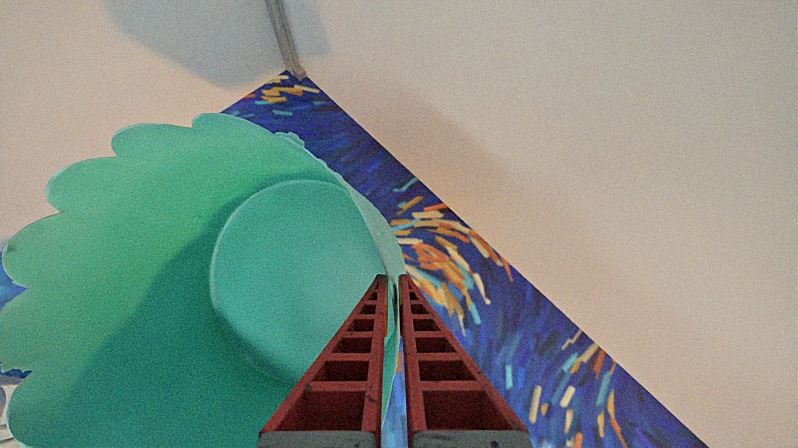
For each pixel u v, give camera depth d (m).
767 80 0.172
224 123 0.140
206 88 0.541
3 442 0.351
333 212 0.251
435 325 0.100
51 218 0.155
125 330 0.201
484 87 0.319
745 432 0.376
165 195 0.198
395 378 0.461
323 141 0.588
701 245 0.262
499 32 0.268
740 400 0.347
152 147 0.156
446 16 0.296
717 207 0.233
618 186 0.282
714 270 0.268
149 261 0.215
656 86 0.211
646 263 0.317
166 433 0.188
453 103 0.369
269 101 0.611
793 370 0.276
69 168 0.143
